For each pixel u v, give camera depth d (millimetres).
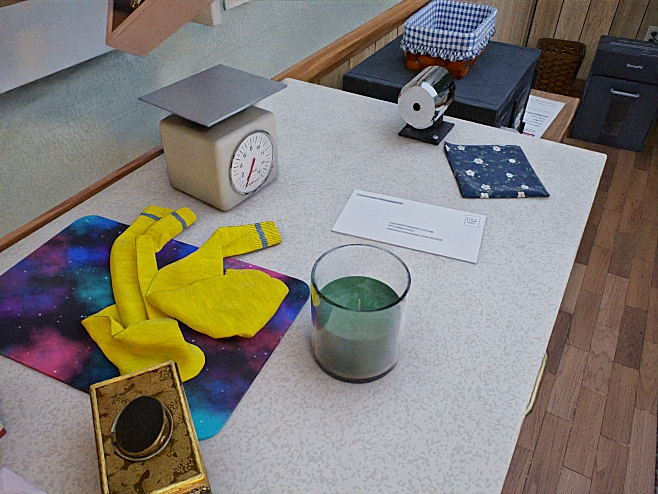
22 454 401
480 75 1067
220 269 547
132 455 358
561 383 1547
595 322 1734
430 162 742
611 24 2905
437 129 808
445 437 417
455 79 1050
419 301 532
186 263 538
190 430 367
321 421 426
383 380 457
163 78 736
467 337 496
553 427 1436
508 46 1202
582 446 1394
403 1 1371
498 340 494
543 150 773
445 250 591
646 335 1694
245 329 475
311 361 472
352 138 793
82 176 670
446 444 412
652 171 2472
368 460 401
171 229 595
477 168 726
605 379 1560
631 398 1510
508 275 563
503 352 483
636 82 2440
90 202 656
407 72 1074
